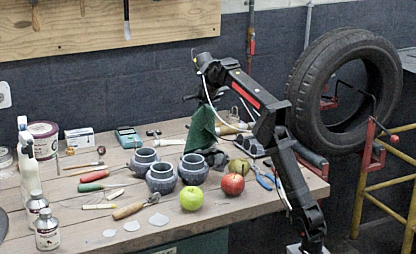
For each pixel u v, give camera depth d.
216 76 1.743
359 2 2.708
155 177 1.874
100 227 1.725
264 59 2.580
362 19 2.755
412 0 2.857
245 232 2.928
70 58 2.169
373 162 2.578
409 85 3.078
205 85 1.785
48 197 1.871
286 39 2.594
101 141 2.250
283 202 1.792
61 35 2.094
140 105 2.380
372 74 2.588
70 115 2.255
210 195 1.903
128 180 1.981
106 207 1.813
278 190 1.940
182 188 1.940
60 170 2.035
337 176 3.086
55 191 1.906
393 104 2.509
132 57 2.284
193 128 2.018
